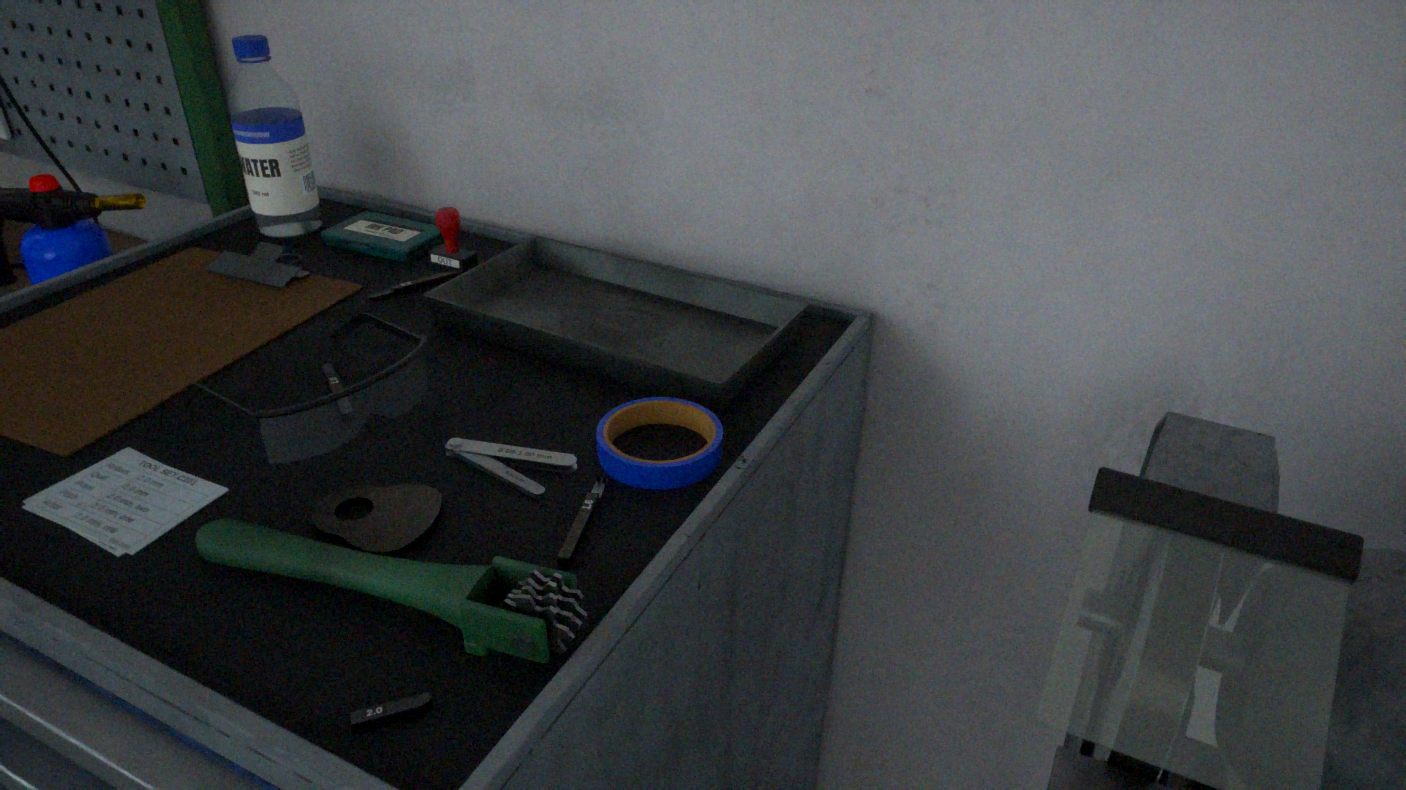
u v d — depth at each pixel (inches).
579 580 22.87
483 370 31.32
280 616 21.68
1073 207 30.58
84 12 45.76
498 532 24.33
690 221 37.51
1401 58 25.02
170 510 24.73
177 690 19.38
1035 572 37.64
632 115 36.50
